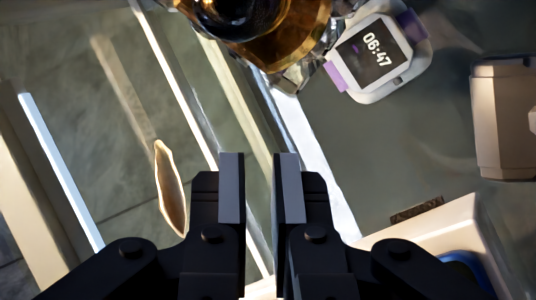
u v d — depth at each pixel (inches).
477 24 34.21
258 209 57.91
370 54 24.85
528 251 35.28
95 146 59.32
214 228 9.32
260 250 28.51
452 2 34.25
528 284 35.50
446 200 35.56
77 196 20.19
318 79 35.73
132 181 59.24
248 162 57.51
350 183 36.19
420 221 17.13
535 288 35.47
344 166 36.12
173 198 18.62
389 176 35.84
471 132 34.94
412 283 8.77
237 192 10.05
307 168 36.42
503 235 35.37
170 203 18.62
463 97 34.77
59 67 58.87
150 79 57.83
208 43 35.84
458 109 34.88
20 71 59.44
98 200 59.92
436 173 35.46
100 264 8.89
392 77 24.85
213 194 10.31
